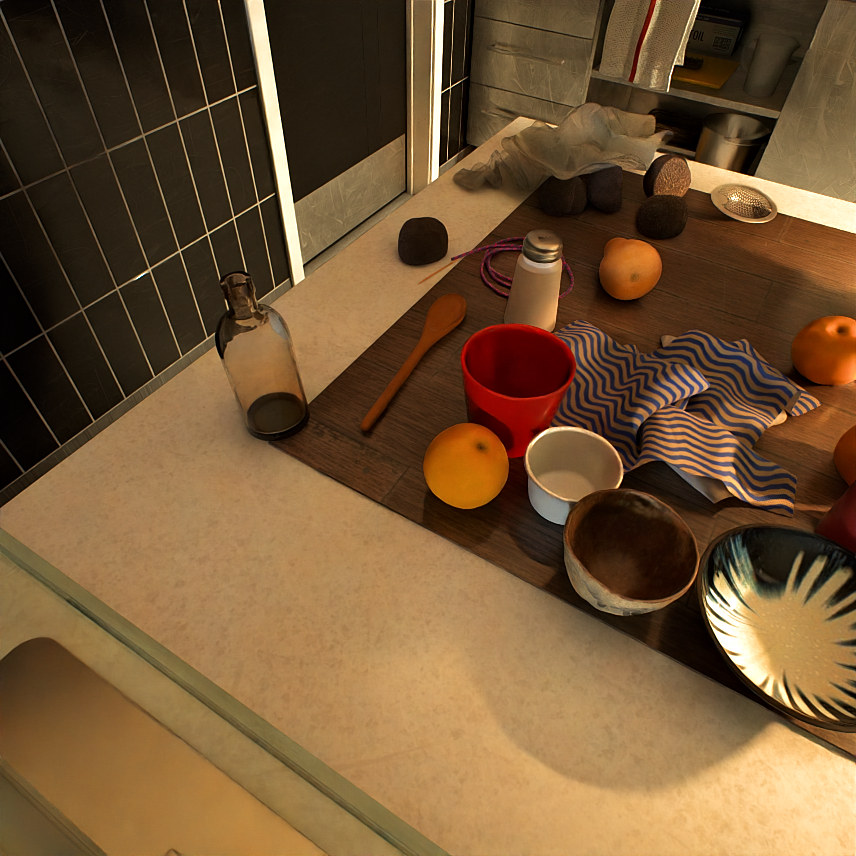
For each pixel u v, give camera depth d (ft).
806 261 2.612
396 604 1.540
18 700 1.353
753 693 1.408
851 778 1.304
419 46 7.524
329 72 6.640
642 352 2.192
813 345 1.993
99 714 1.338
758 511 1.746
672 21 6.628
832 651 1.448
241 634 1.478
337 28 6.479
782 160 7.094
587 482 1.788
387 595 1.555
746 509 1.749
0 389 4.559
